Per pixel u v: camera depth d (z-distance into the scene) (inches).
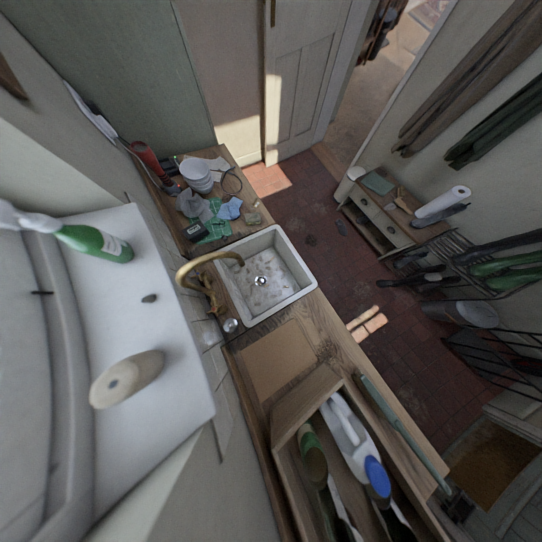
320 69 65.13
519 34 37.43
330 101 78.23
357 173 65.97
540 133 40.83
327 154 90.80
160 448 11.88
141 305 14.73
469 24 43.08
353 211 74.11
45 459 10.88
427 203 57.48
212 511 10.70
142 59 25.97
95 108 25.79
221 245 29.08
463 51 44.14
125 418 12.29
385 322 61.22
